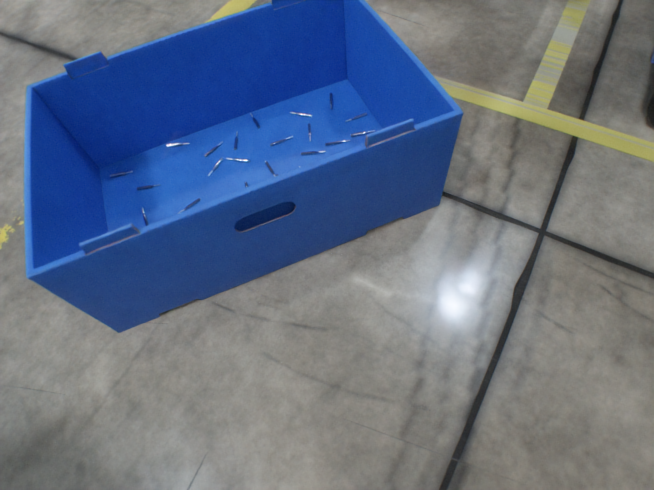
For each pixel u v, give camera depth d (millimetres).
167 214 783
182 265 580
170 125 848
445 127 561
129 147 851
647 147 764
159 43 703
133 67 718
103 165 861
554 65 898
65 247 590
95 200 774
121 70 714
